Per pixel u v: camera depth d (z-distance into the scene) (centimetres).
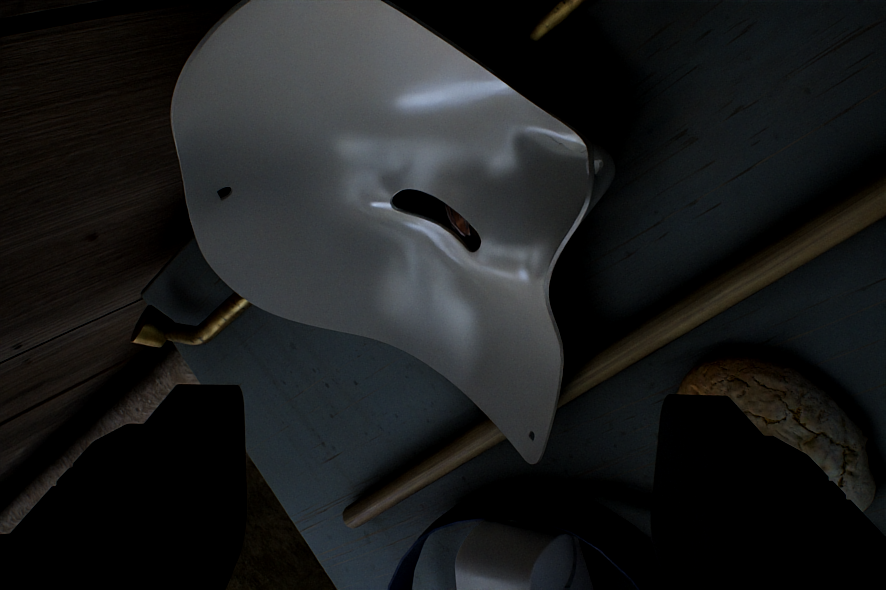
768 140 24.4
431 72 25.5
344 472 42.9
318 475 44.4
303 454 44.4
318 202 30.2
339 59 25.4
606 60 26.3
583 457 33.3
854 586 6.1
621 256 28.7
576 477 33.9
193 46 26.8
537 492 35.2
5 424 68.1
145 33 24.2
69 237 37.0
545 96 28.0
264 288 32.2
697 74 24.9
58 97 24.5
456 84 25.7
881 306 24.4
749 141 24.8
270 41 24.2
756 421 26.5
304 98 26.9
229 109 26.5
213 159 27.8
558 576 32.8
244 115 26.9
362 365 38.8
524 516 33.7
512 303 31.0
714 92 24.8
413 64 25.3
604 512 32.9
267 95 26.5
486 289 31.7
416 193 32.9
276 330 41.5
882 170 22.3
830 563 6.9
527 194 27.2
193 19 25.1
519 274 29.0
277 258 31.4
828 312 25.4
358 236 31.6
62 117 25.8
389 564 43.8
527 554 32.1
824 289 25.2
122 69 25.3
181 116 25.6
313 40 24.5
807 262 24.6
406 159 28.8
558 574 32.8
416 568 42.6
